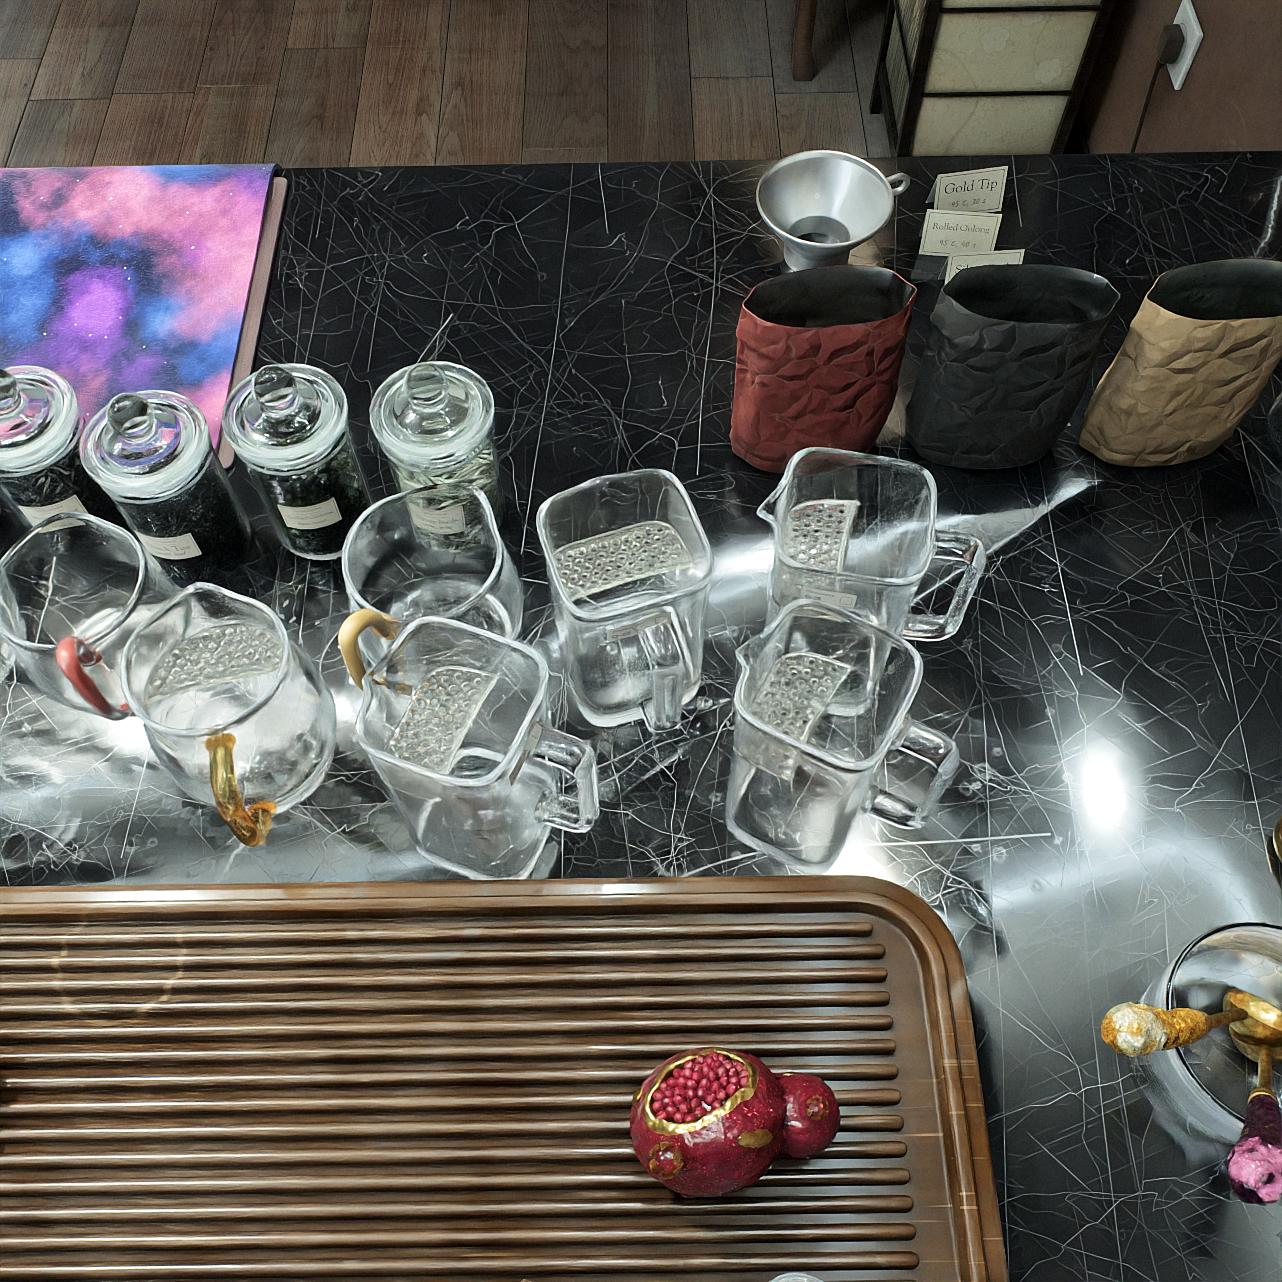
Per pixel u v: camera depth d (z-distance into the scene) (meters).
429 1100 0.568
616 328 0.868
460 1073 0.573
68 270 0.891
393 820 0.692
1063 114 1.952
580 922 0.613
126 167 0.949
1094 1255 0.582
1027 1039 0.630
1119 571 0.766
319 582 0.769
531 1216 0.548
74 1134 0.562
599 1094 0.569
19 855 0.685
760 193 0.863
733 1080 0.529
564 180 0.941
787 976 0.593
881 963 0.601
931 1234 0.543
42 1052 0.581
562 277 0.892
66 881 0.677
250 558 0.778
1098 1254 0.583
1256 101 1.505
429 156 2.192
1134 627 0.746
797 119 2.227
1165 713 0.718
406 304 0.882
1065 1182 0.598
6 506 0.800
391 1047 0.580
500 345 0.862
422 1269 0.534
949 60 1.871
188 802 0.699
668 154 2.187
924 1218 0.546
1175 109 1.730
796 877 0.618
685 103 2.253
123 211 0.919
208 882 0.676
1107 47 1.973
